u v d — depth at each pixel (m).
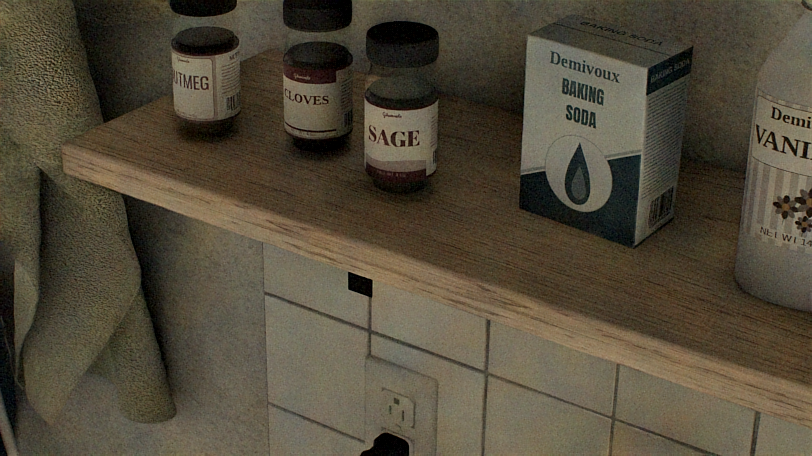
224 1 1.029
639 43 0.916
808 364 0.816
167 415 1.421
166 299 1.425
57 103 1.239
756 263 0.868
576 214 0.951
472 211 0.976
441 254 0.925
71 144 1.064
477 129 1.091
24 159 1.295
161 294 1.427
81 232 1.348
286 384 1.363
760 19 0.988
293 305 1.322
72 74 1.239
